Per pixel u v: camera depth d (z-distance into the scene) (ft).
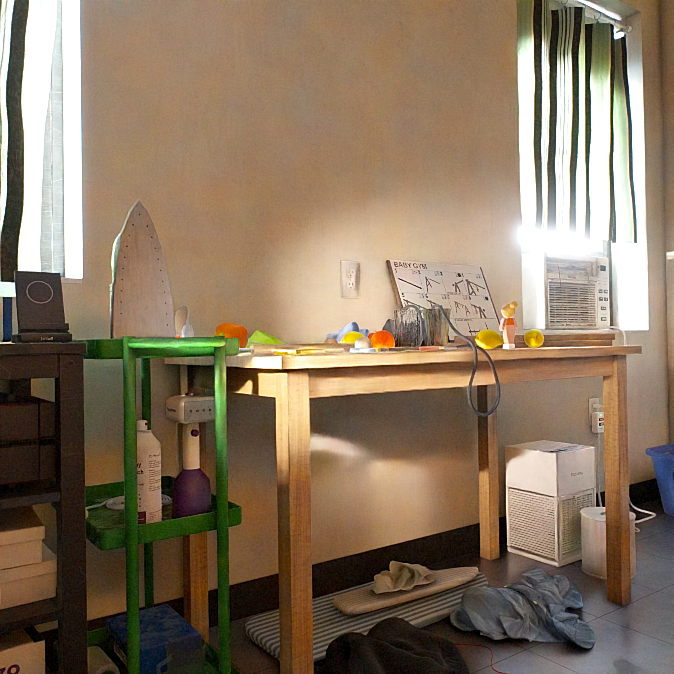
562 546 7.156
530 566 7.168
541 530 7.292
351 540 6.668
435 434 7.373
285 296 6.267
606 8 9.926
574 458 7.303
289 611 4.029
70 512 3.450
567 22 9.223
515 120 8.274
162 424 5.542
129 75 5.431
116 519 4.262
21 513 3.809
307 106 6.452
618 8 9.931
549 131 9.287
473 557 7.500
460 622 5.700
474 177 7.818
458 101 7.684
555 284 9.139
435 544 7.330
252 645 5.397
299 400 4.072
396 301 7.074
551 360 5.604
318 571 6.417
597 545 6.806
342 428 6.628
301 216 6.388
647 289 10.004
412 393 7.184
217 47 5.899
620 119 10.142
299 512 4.057
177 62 5.676
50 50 5.172
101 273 5.271
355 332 5.463
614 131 10.115
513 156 8.239
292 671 4.009
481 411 7.486
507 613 5.523
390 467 6.984
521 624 5.332
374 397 6.874
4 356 3.296
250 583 5.984
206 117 5.825
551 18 9.287
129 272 3.850
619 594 6.098
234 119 5.986
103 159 5.296
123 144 5.392
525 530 7.864
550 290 8.962
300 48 6.416
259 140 6.133
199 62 5.795
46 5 5.103
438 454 7.394
